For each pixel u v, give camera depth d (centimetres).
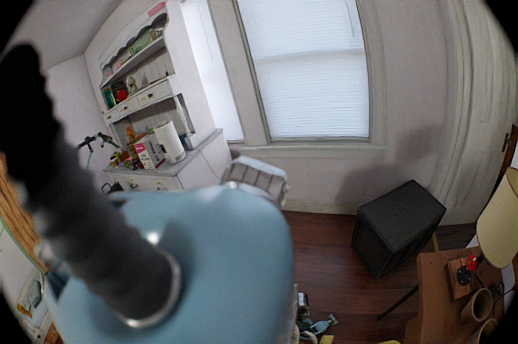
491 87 36.0
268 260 14.4
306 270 125.1
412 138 99.5
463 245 81.2
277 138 142.2
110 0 79.6
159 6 79.1
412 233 80.3
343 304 94.8
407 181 118.2
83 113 179.0
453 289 25.6
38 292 60.7
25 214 72.3
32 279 71.1
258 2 85.3
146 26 95.1
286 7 83.1
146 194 21.1
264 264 13.8
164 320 9.1
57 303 6.9
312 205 166.6
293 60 104.3
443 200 99.3
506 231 9.9
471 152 67.3
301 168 149.5
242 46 105.0
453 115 67.7
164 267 11.7
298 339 43.6
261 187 27.4
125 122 167.9
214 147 135.8
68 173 5.8
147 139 101.9
